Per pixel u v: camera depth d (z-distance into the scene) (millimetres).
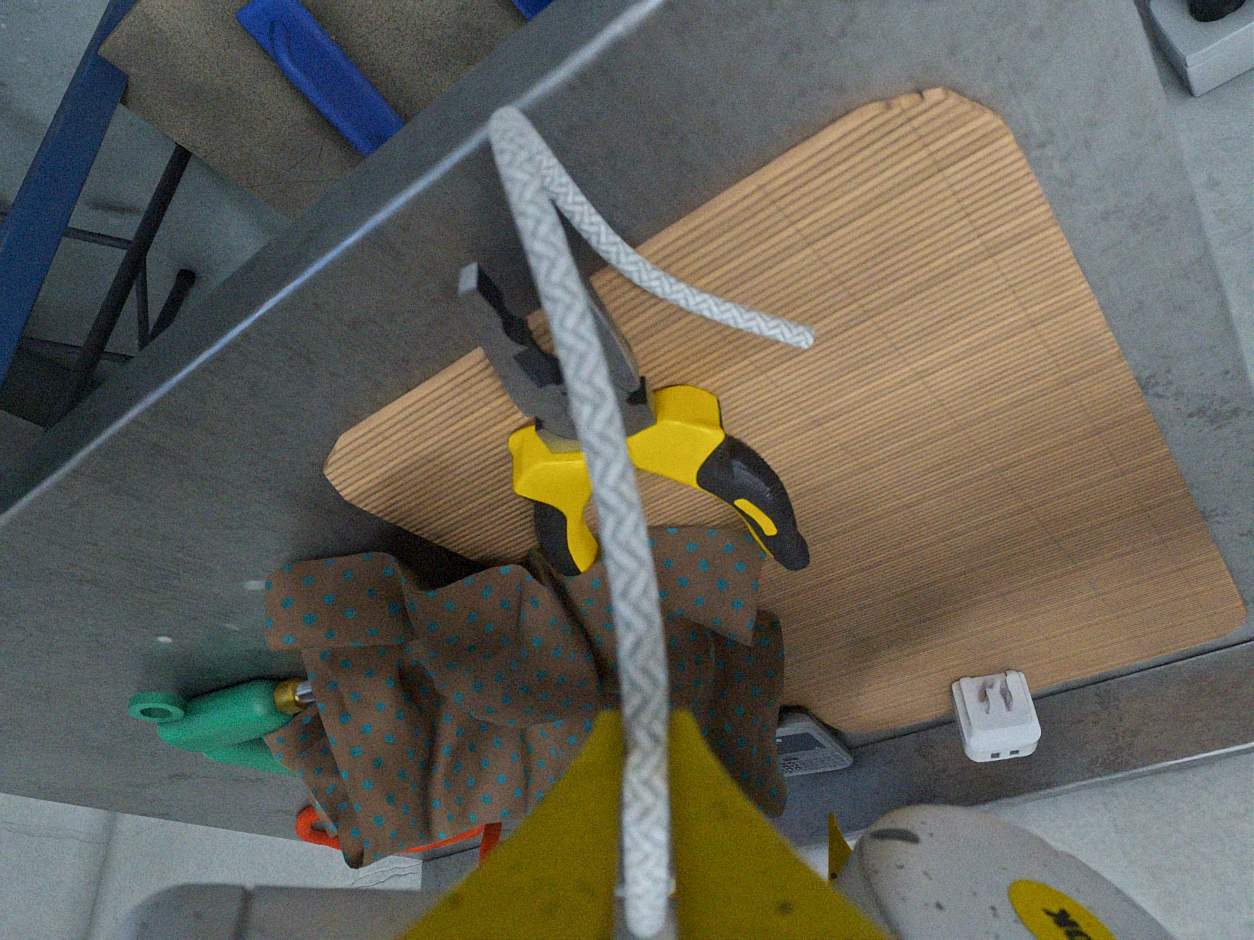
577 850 98
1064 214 255
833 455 342
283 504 352
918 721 619
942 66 215
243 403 300
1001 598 460
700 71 212
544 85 213
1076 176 244
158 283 1432
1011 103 224
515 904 87
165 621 428
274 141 987
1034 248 260
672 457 296
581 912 87
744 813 107
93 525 355
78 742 557
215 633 442
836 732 640
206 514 354
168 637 442
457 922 84
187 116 954
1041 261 264
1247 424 350
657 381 299
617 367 266
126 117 1189
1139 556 431
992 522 393
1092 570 440
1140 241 266
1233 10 700
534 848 98
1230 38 693
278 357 283
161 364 301
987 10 204
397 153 249
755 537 350
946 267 264
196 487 338
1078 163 241
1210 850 532
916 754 642
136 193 1289
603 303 253
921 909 200
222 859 1144
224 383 291
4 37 1088
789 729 566
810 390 308
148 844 1269
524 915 85
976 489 369
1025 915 211
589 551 358
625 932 178
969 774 615
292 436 316
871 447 339
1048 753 590
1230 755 536
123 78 905
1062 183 246
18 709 507
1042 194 244
